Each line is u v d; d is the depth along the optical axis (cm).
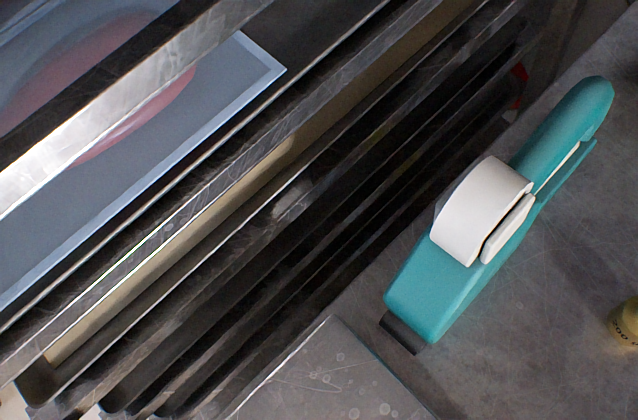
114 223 33.2
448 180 77.5
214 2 23.4
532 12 69.8
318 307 72.3
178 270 42.7
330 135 45.8
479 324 35.8
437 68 47.9
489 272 31.6
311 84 36.1
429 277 30.4
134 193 31.9
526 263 37.1
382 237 75.3
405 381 34.9
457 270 29.5
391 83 46.9
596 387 33.3
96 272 32.4
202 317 51.8
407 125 57.7
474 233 26.2
